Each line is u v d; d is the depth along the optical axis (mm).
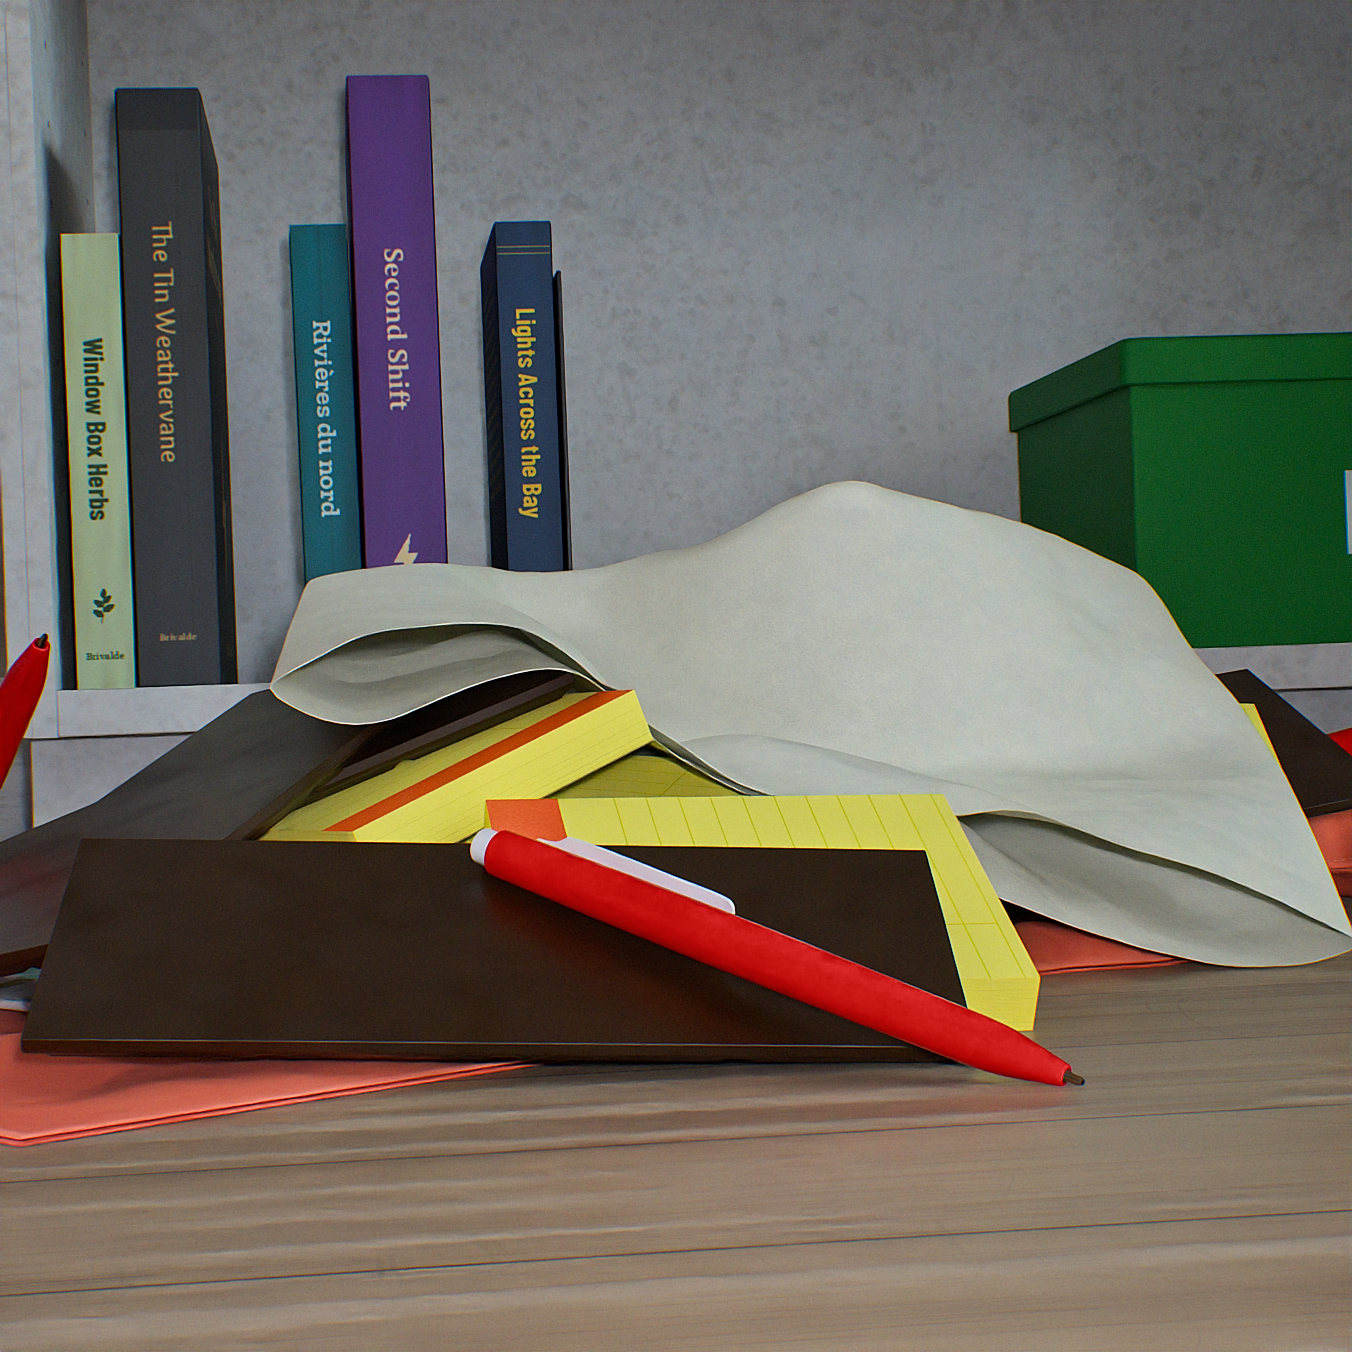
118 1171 420
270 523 1327
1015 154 1374
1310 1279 314
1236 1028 538
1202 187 1385
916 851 565
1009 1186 379
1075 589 758
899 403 1365
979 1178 386
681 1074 502
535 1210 374
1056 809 671
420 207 1081
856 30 1365
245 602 1325
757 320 1357
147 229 1078
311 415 1083
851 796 602
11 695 627
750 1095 473
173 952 517
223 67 1327
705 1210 369
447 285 1338
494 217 1342
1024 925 662
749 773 646
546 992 510
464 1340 300
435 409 1081
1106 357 1162
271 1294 327
